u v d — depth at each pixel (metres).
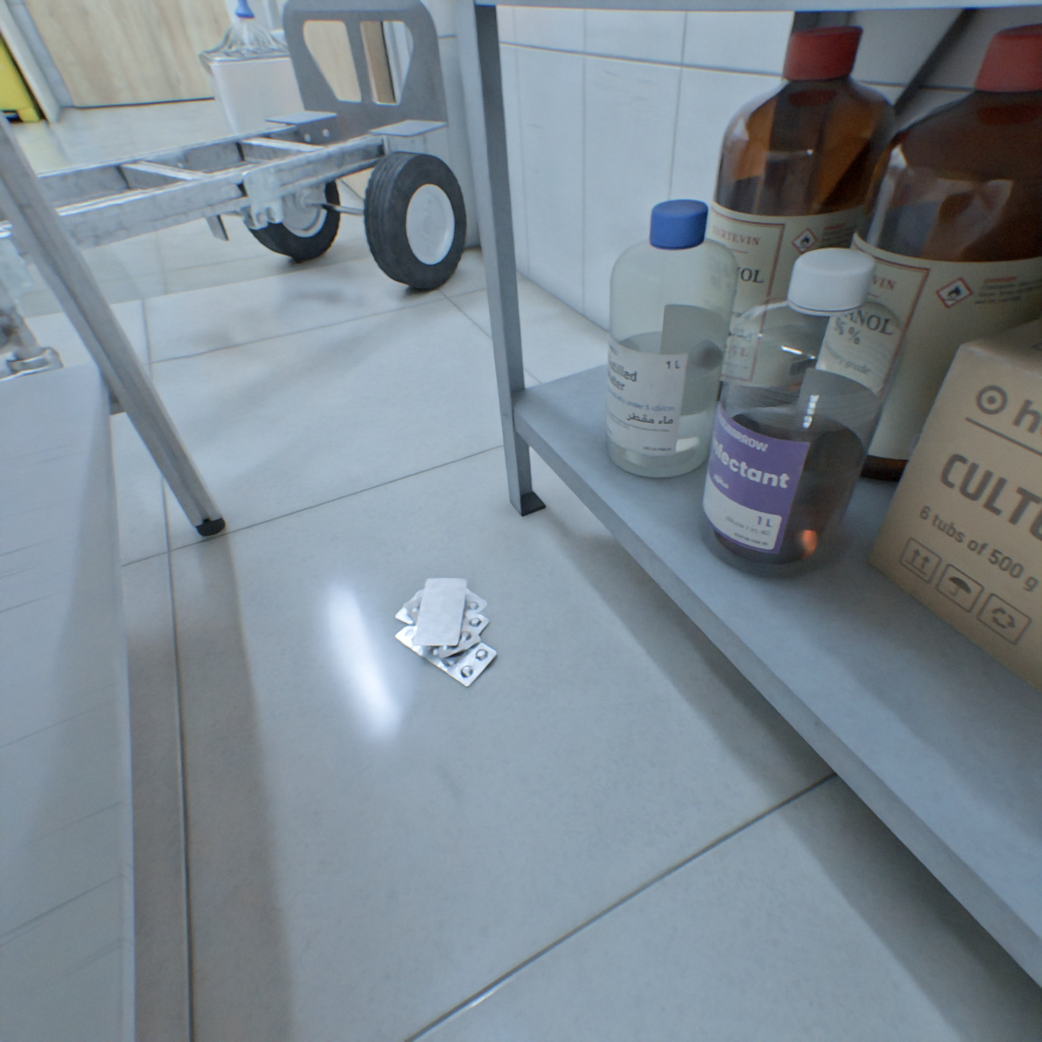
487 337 1.225
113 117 3.390
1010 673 0.410
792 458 0.408
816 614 0.453
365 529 0.805
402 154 1.292
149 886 0.501
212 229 1.248
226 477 0.912
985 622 0.415
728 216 0.574
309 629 0.683
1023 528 0.374
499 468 0.890
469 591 0.710
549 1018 0.422
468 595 0.705
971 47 0.552
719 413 0.444
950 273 0.445
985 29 0.540
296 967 0.453
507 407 0.709
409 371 1.135
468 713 0.591
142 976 0.458
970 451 0.387
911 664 0.418
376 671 0.635
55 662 0.375
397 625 0.679
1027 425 0.355
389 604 0.703
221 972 0.455
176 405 1.082
